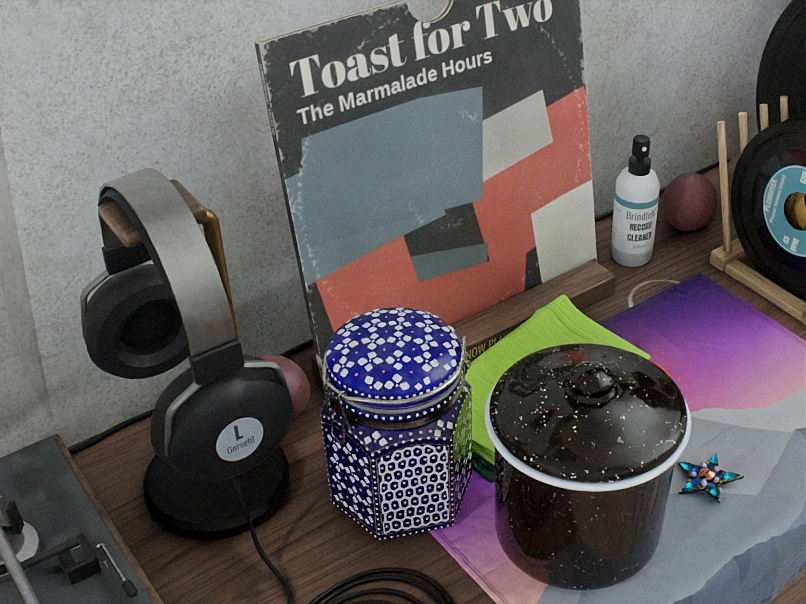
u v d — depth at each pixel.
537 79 0.977
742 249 1.110
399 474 0.800
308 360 1.019
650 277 1.104
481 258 1.015
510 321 1.020
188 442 0.727
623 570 0.777
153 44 0.859
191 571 0.824
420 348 0.778
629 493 0.723
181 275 0.691
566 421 0.727
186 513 0.850
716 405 0.950
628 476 0.706
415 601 0.792
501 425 0.741
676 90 1.260
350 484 0.831
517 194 1.012
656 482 0.734
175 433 0.725
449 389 0.780
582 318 1.030
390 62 0.886
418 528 0.840
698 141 1.332
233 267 1.018
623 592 0.794
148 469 0.891
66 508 0.787
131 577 0.735
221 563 0.830
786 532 0.833
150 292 0.825
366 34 0.864
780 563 0.837
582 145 1.036
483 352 0.989
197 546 0.844
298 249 0.901
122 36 0.839
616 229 1.103
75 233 0.903
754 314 1.049
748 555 0.814
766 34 1.307
